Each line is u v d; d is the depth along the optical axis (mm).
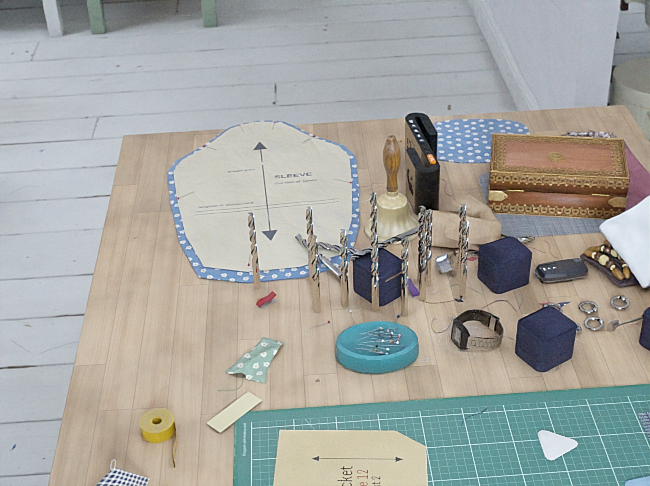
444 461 1151
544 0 3352
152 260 1497
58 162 3592
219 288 1435
